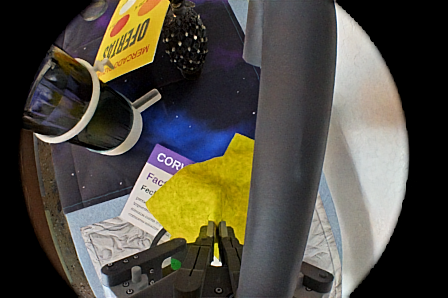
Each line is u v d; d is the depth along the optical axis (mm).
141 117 209
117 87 216
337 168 260
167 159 203
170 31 138
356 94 184
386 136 160
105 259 190
